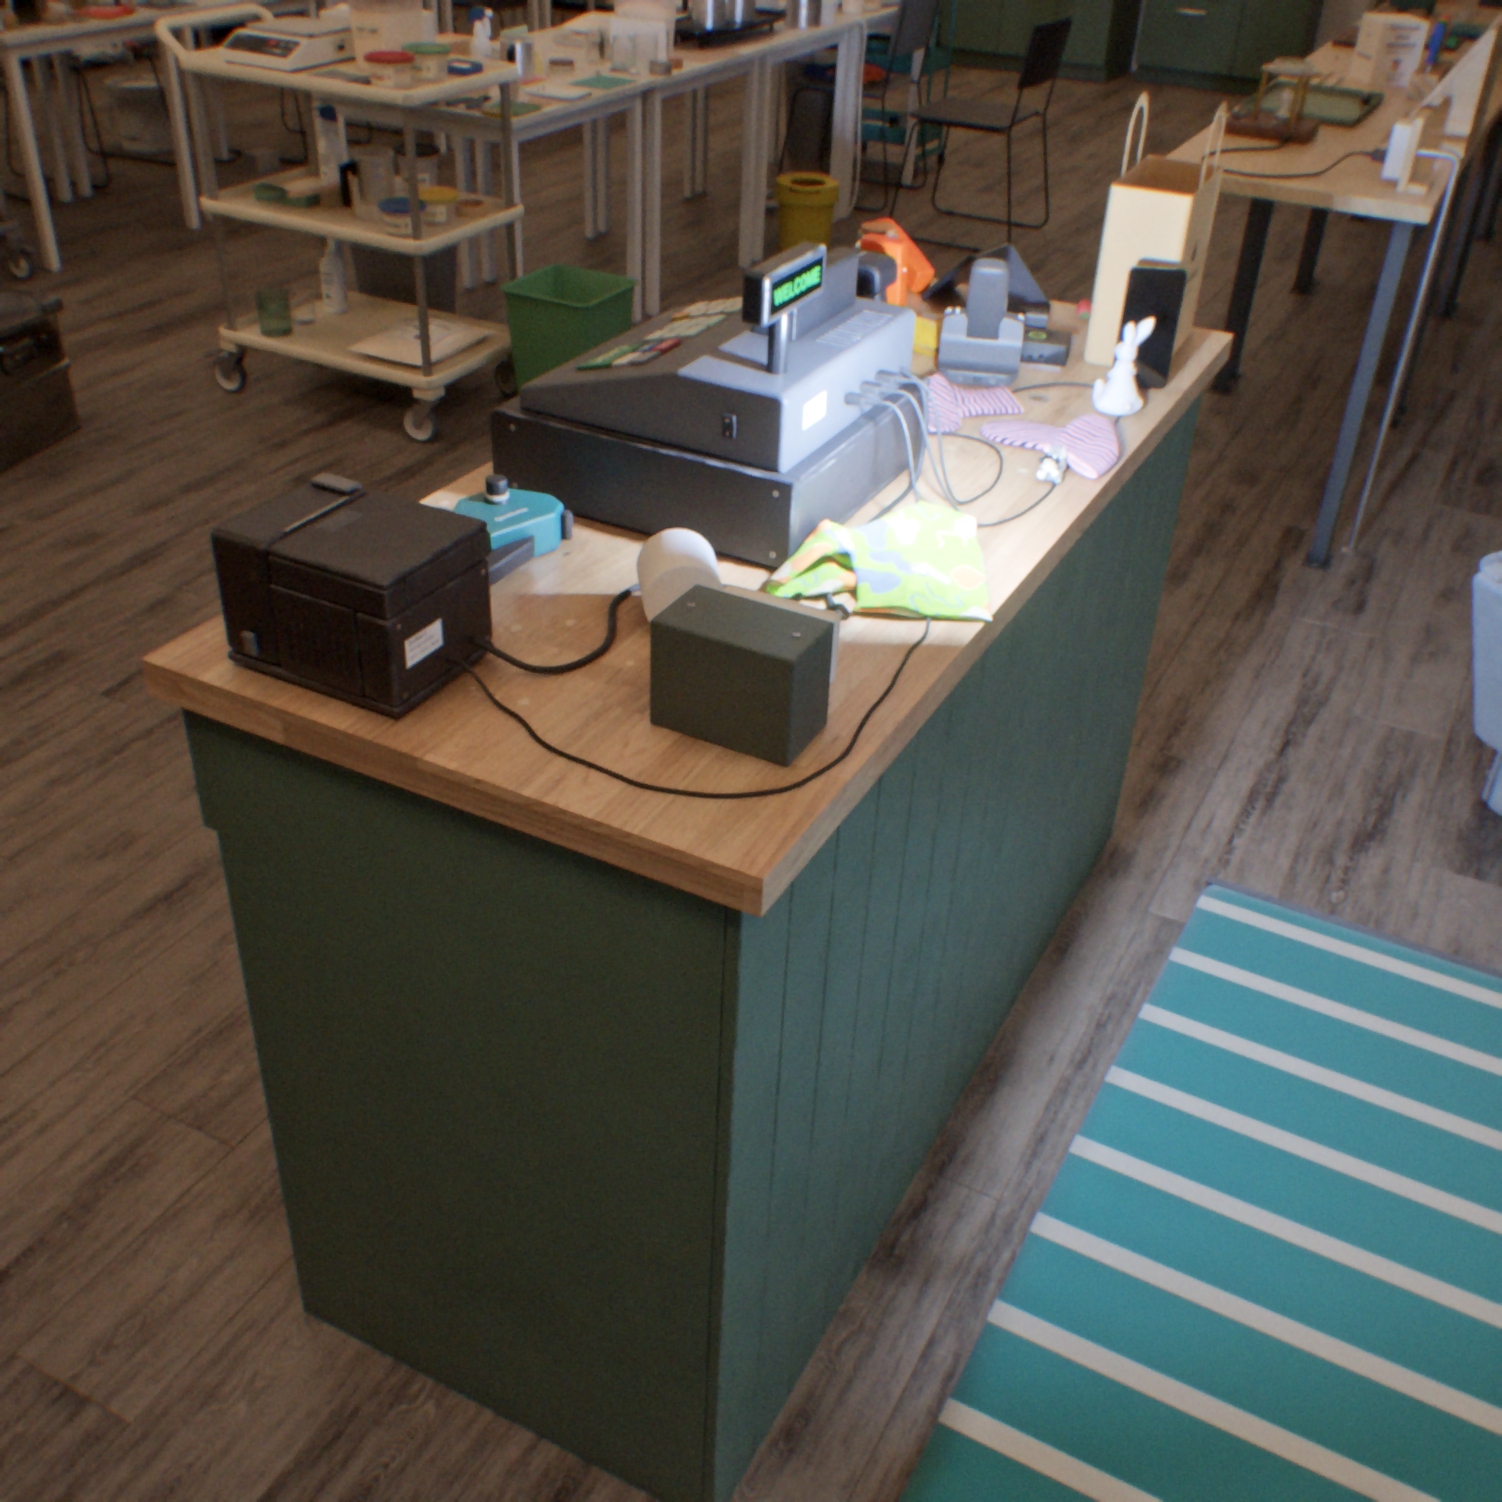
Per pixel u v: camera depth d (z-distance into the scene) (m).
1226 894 2.702
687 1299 1.540
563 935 1.366
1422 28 4.390
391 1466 1.772
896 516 1.662
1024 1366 1.906
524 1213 1.604
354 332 4.444
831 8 5.714
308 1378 1.861
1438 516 4.083
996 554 1.688
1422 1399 1.889
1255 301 5.592
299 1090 1.696
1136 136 7.828
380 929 1.488
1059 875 2.488
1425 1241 2.089
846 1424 1.837
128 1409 1.818
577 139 7.304
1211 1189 2.150
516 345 4.161
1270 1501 1.772
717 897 1.233
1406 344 3.584
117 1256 1.997
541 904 1.360
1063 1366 1.908
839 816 1.322
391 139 7.162
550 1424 1.785
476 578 1.405
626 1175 1.490
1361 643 3.488
